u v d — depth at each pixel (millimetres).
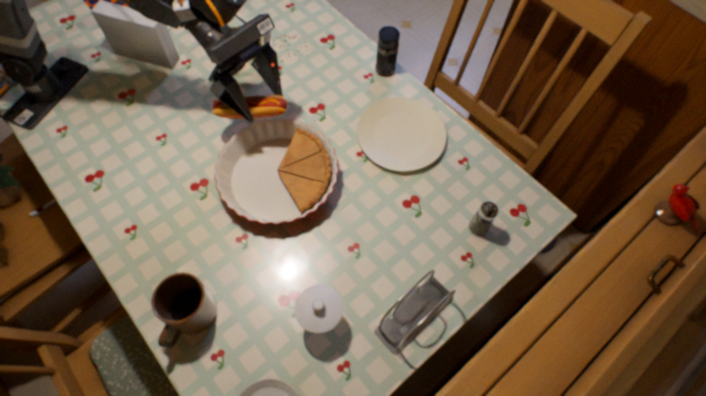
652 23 1094
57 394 1430
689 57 1074
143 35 993
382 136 991
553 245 1680
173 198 916
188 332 775
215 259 860
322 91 1051
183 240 876
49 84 987
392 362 782
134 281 837
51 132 983
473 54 2128
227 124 1002
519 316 651
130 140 978
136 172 942
